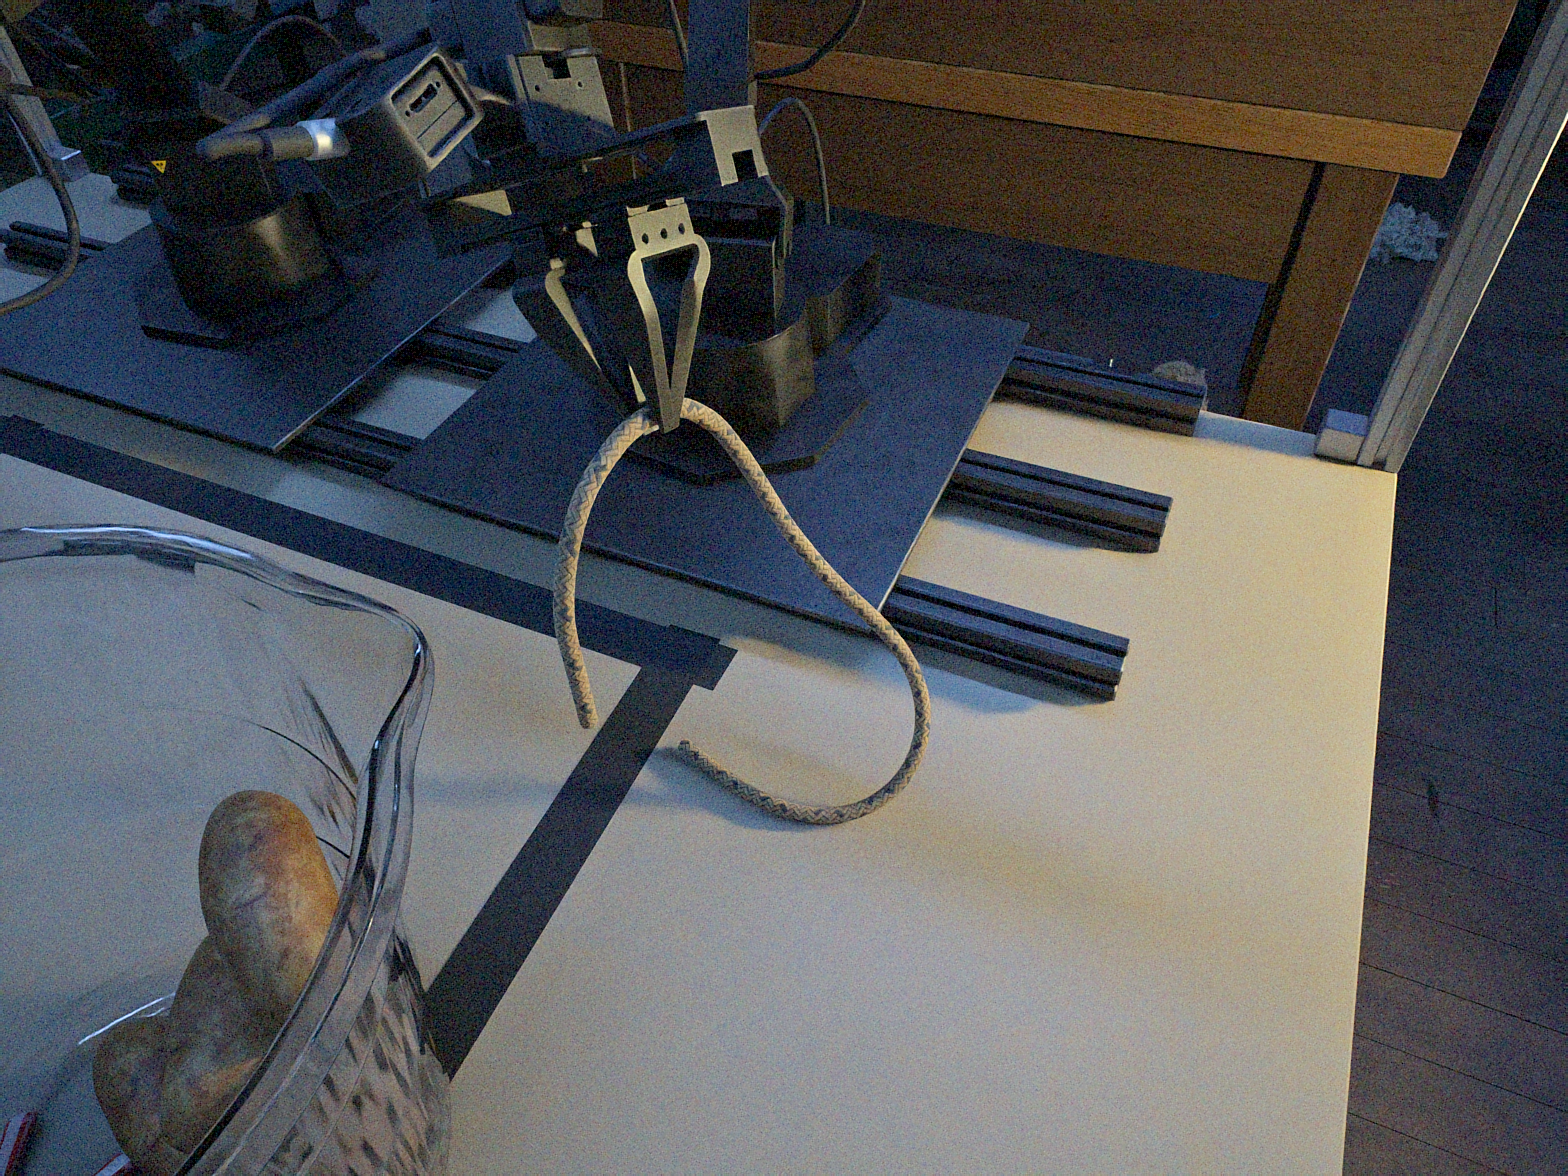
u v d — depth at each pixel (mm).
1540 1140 1243
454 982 557
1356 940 560
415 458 808
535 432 827
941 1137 499
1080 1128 500
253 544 800
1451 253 705
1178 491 814
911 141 1355
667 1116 508
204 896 433
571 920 580
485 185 421
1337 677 683
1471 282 712
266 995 418
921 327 916
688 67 711
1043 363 889
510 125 391
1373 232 1196
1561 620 1803
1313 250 1234
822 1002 545
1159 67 1166
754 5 701
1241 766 638
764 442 795
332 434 842
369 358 906
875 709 675
